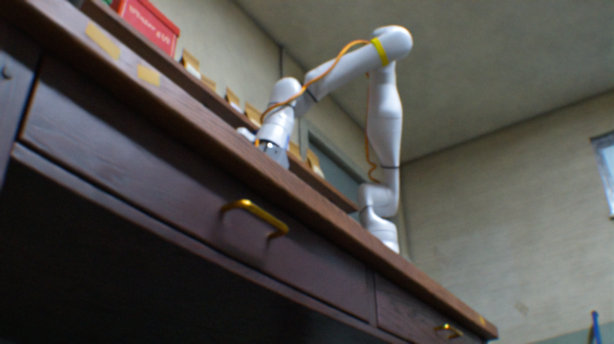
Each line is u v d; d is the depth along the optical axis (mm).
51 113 522
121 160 590
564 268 2788
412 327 1141
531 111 3214
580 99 3118
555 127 3160
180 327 910
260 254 762
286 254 818
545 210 2987
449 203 3345
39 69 525
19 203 540
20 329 949
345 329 940
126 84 599
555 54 2791
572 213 2889
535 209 3023
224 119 1612
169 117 653
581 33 2652
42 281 730
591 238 2770
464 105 3155
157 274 706
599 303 2602
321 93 1406
